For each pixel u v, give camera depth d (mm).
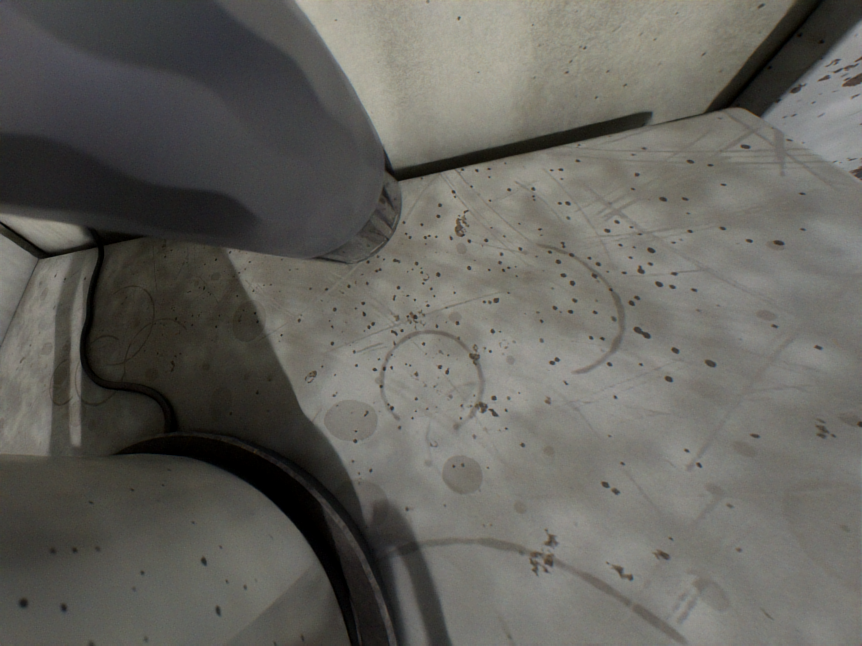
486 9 60
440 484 59
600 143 51
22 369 318
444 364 80
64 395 246
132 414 187
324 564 56
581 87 54
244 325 168
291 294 156
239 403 143
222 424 142
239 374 153
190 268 226
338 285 137
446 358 80
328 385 115
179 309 212
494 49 68
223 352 168
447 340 83
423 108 110
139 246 289
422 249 108
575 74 53
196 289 211
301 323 143
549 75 60
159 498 65
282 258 172
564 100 62
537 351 53
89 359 250
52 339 308
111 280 291
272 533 61
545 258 61
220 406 150
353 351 114
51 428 232
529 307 61
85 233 378
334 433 101
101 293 291
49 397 258
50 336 314
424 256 106
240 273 191
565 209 58
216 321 184
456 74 87
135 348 221
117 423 191
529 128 80
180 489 73
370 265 128
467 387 68
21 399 287
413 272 108
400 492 68
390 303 111
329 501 75
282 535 62
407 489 66
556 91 62
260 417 130
